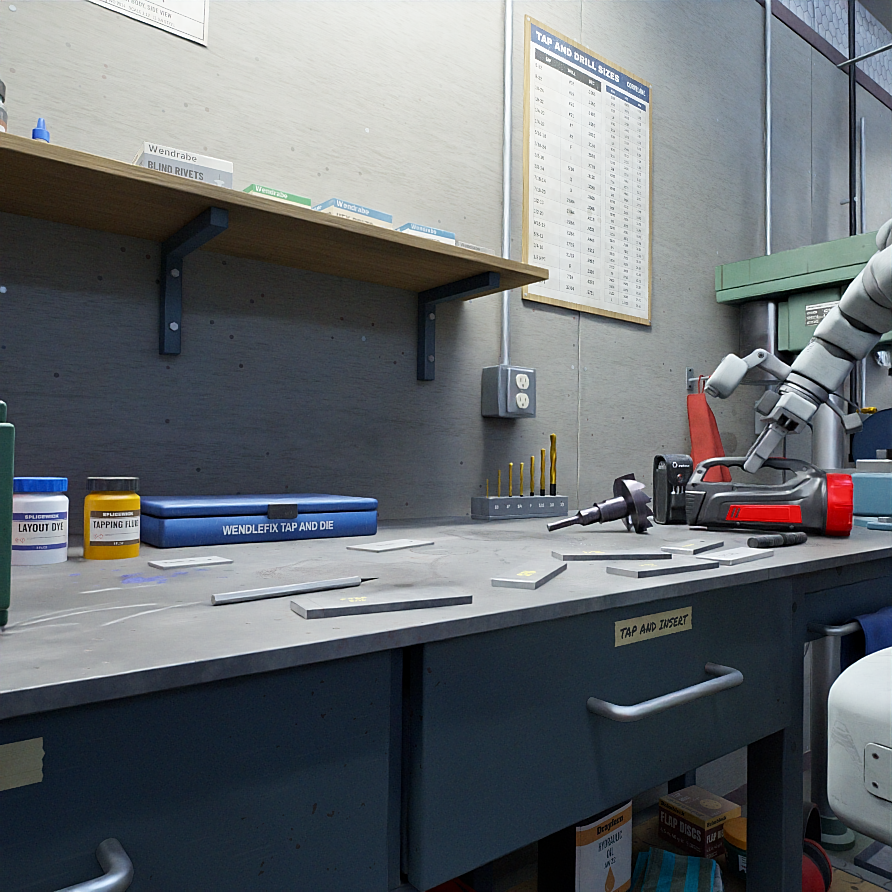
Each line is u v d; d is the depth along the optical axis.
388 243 1.067
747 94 2.152
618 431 1.754
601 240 1.710
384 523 1.194
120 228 1.011
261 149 1.181
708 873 1.366
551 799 0.577
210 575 0.641
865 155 2.626
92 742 0.367
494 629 0.500
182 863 0.394
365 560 0.751
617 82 1.754
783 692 0.815
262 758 0.424
